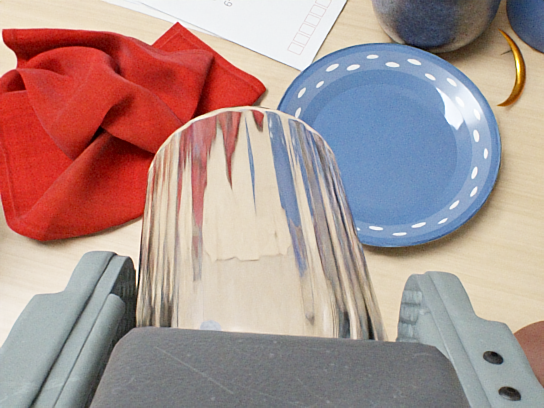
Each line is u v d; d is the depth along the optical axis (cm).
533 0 44.8
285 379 5.7
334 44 48.3
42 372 10.9
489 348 12.3
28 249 43.0
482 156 43.2
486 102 44.1
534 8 45.1
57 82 45.5
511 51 47.9
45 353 11.4
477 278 41.9
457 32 44.2
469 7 42.6
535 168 44.6
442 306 13.9
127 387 5.5
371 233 41.2
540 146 45.2
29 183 44.5
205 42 48.5
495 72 47.3
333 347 6.2
